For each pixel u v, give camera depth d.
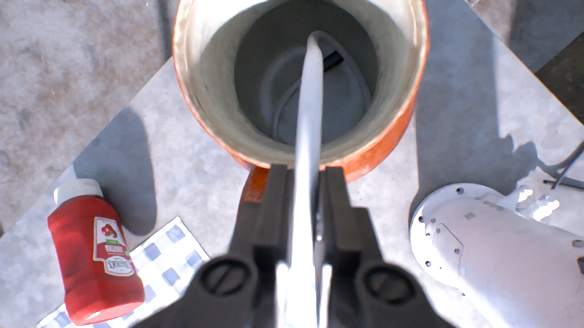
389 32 0.172
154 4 1.391
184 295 0.054
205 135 0.408
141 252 0.429
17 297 0.454
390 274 0.062
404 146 0.385
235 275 0.059
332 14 0.298
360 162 0.232
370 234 0.079
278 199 0.077
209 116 0.159
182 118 0.409
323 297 0.069
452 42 0.370
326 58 0.317
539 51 1.256
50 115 1.481
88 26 1.429
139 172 0.421
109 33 1.422
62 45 1.448
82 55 1.442
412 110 0.241
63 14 1.436
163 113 0.411
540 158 0.371
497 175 0.377
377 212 0.394
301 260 0.101
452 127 0.378
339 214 0.072
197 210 0.417
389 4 0.157
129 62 1.423
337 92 0.331
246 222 0.082
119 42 1.421
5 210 1.543
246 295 0.054
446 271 0.326
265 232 0.065
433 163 0.383
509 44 1.264
